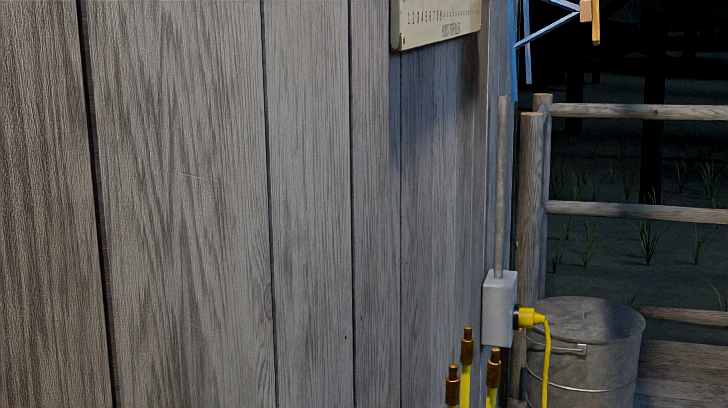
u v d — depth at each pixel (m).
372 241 0.882
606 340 2.198
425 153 1.140
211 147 0.494
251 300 0.567
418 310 1.151
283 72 0.605
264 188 0.579
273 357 0.613
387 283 0.960
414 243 1.099
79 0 0.364
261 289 0.583
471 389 1.787
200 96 0.477
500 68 2.005
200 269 0.489
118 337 0.406
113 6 0.386
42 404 0.350
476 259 1.752
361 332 0.857
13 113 0.323
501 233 1.869
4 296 0.324
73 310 0.368
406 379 1.095
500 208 1.854
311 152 0.675
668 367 2.962
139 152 0.415
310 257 0.687
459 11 1.271
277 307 0.618
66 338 0.364
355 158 0.800
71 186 0.362
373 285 0.896
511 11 1.345
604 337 2.213
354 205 0.806
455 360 1.530
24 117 0.329
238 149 0.532
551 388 2.296
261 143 0.569
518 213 2.613
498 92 1.991
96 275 0.384
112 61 0.388
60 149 0.353
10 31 0.319
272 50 0.582
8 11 0.317
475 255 1.732
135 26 0.406
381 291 0.933
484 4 1.660
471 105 1.557
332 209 0.739
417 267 1.127
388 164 0.934
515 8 2.294
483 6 1.647
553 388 2.291
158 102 0.431
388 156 0.932
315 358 0.714
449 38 1.202
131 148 0.408
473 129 1.602
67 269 0.362
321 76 0.690
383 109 0.898
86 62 0.370
